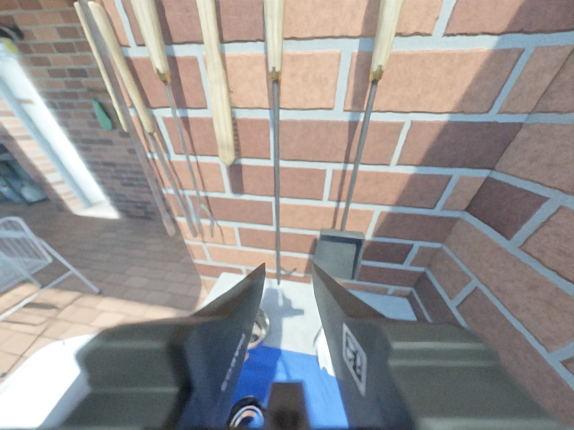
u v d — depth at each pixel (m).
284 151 0.327
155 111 0.323
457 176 0.305
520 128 0.259
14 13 1.373
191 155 0.360
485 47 0.219
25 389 0.599
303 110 0.286
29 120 2.090
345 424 0.289
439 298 0.383
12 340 1.146
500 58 0.222
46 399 0.580
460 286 0.334
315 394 0.320
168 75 0.256
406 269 0.442
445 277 0.372
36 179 2.341
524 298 0.236
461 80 0.238
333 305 0.078
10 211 2.597
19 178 2.827
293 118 0.295
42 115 2.242
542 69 0.222
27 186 2.755
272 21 0.204
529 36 0.209
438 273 0.392
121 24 0.261
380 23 0.195
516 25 0.206
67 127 1.847
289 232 0.434
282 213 0.405
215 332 0.056
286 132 0.308
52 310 1.322
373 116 0.276
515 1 0.197
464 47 0.221
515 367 0.239
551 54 0.214
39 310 1.321
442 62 0.232
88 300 1.397
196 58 0.270
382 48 0.203
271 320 0.434
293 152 0.325
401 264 0.435
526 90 0.234
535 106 0.244
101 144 1.897
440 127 0.271
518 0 0.196
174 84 0.294
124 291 1.472
